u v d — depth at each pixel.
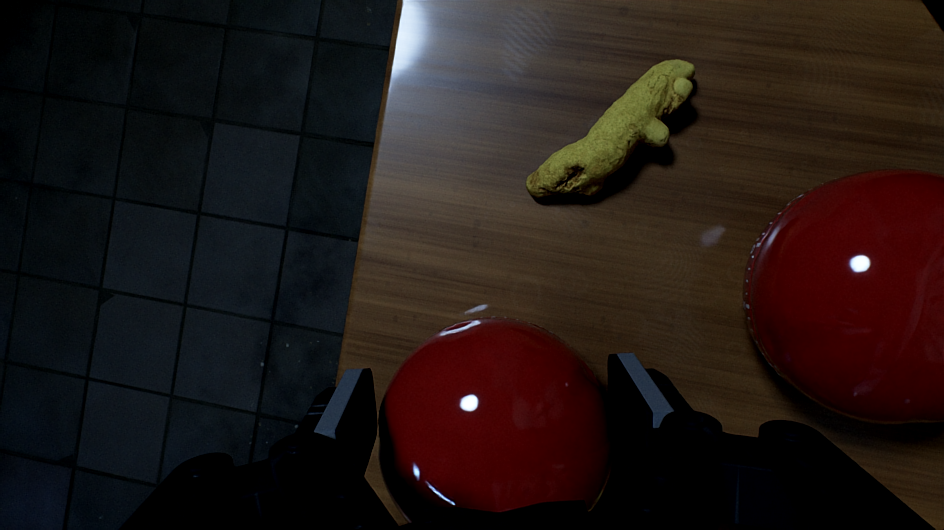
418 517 0.099
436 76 0.197
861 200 0.139
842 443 0.184
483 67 0.195
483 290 0.196
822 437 0.112
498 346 0.150
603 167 0.177
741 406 0.187
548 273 0.193
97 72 1.203
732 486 0.114
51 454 1.225
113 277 1.205
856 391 0.139
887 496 0.094
